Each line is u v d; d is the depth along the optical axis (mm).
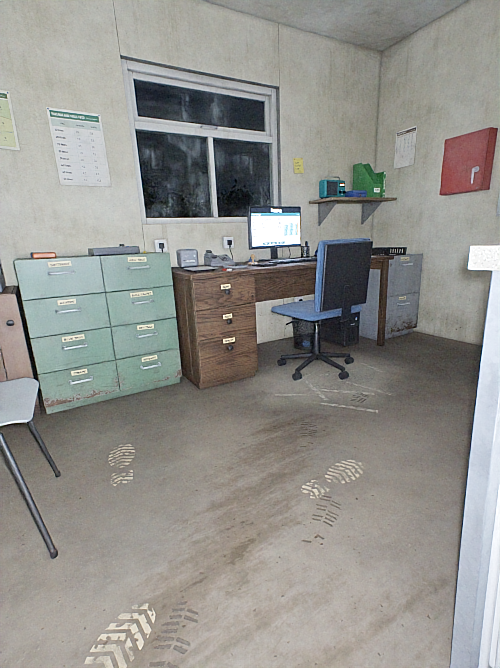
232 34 2667
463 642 742
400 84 3233
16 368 1964
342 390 2254
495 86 2635
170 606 983
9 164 2181
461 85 2819
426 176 3155
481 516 659
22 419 1076
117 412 2098
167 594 1015
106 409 2143
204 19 2556
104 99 2352
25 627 957
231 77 2723
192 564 1101
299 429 1823
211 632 916
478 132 2663
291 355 2674
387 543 1146
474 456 650
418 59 3069
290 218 3013
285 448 1666
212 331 2264
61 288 1992
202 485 1443
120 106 2403
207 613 960
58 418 2062
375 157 3563
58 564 1130
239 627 924
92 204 2430
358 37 3081
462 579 716
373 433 1760
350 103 3292
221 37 2634
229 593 1009
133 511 1326
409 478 1435
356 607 960
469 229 2923
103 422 1989
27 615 986
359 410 1992
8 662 884
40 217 2304
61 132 2273
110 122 2392
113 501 1382
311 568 1071
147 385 2385
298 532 1198
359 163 3349
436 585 1011
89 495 1422
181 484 1455
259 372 2613
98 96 2333
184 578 1059
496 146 2680
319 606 965
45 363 2028
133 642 904
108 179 2443
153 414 2052
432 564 1072
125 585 1048
